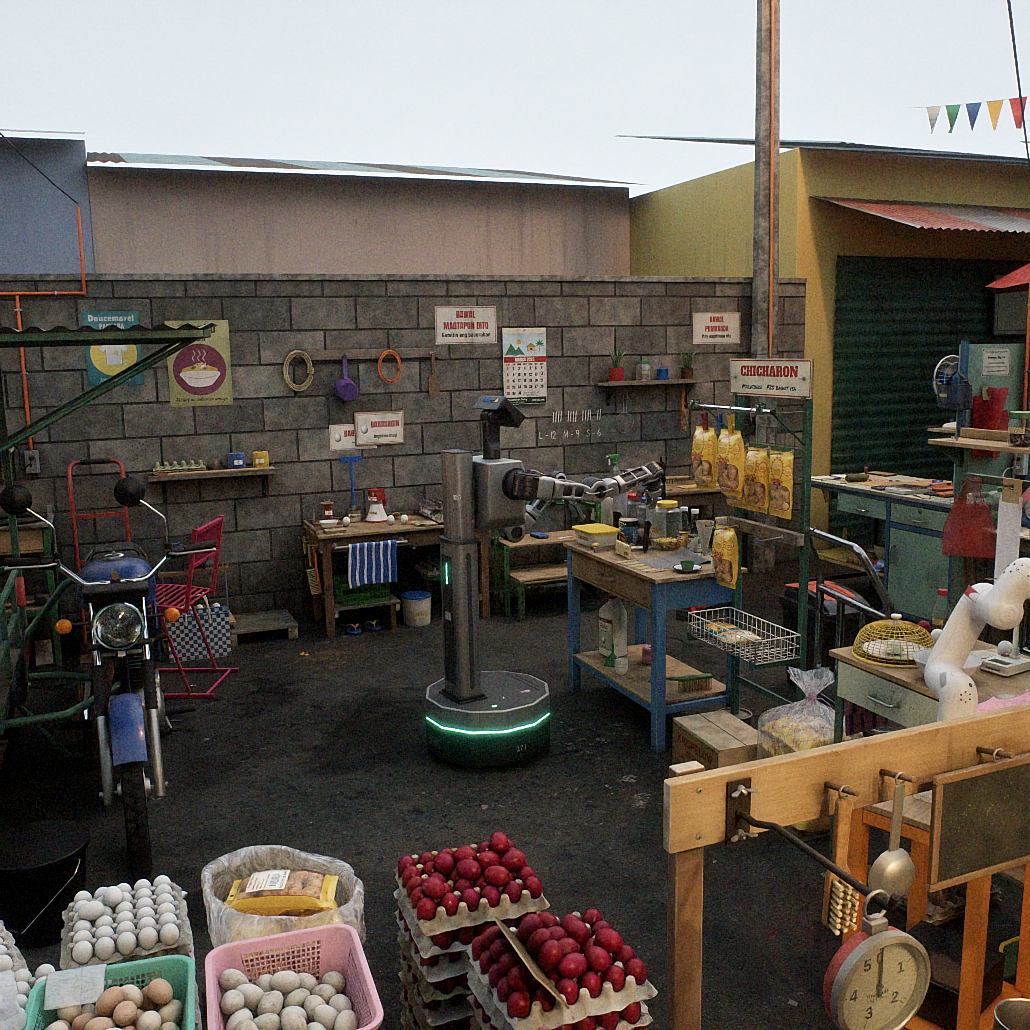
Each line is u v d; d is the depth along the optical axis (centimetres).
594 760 406.9
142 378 576.3
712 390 722.0
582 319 675.7
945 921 282.9
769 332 701.6
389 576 589.8
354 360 621.5
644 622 496.2
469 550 394.2
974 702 215.4
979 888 202.0
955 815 131.5
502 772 397.3
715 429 727.6
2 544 524.8
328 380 617.3
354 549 578.7
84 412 567.3
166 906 242.1
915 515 555.4
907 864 128.4
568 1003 183.2
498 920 194.3
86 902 244.3
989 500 539.2
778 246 701.1
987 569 533.8
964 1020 207.7
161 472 572.6
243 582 615.2
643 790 378.1
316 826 354.5
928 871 131.7
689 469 724.7
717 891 306.1
